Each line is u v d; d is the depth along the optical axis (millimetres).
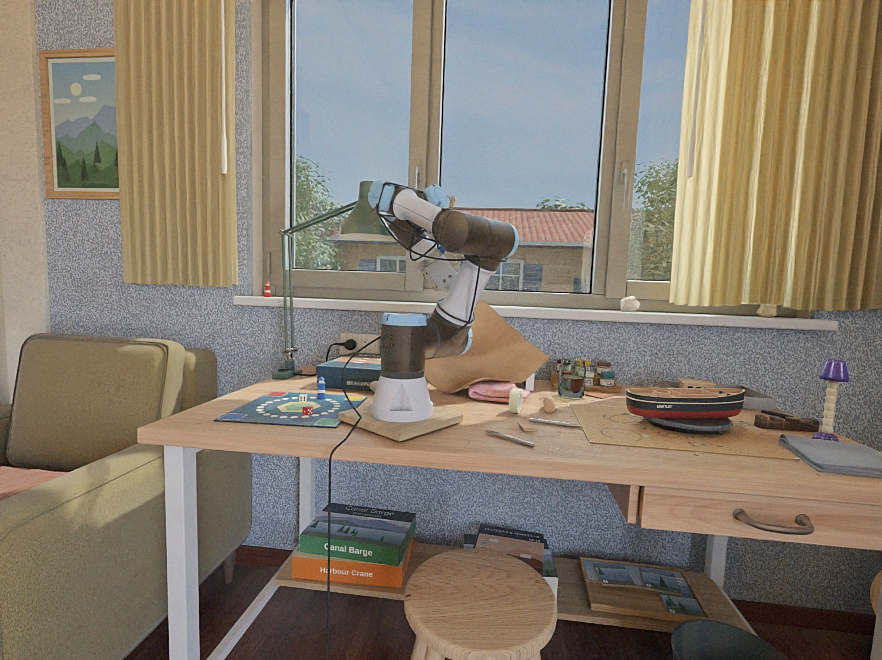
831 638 1362
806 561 1392
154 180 1459
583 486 1453
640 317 1327
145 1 1421
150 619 1079
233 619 1348
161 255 1493
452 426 902
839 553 1376
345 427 870
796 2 1198
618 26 1383
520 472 741
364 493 1548
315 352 1522
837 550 1376
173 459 857
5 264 1612
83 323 1618
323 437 808
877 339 1307
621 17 1380
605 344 1402
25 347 1354
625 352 1398
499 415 995
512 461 741
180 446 814
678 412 916
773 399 1125
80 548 882
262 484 1593
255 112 1508
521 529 1492
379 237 1202
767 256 1279
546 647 1286
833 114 1211
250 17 1453
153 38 1417
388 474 1532
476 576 902
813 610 1392
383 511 1433
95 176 1553
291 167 1564
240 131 1481
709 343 1366
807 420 941
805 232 1246
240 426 852
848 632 1384
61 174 1568
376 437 819
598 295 1466
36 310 1614
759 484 697
